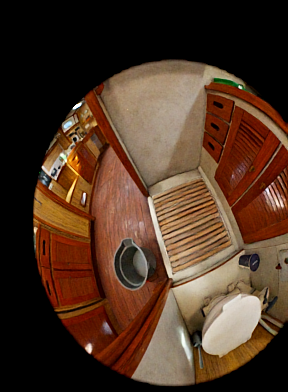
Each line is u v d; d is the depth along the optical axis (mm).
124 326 547
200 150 699
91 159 992
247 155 265
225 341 136
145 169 708
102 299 612
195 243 731
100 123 165
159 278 691
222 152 455
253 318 143
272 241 253
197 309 484
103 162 1330
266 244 303
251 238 429
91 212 990
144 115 302
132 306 630
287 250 131
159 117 348
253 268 361
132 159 563
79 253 524
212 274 544
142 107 246
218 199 768
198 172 906
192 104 286
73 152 439
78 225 592
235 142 294
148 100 214
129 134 377
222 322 184
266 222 284
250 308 171
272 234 242
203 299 502
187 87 158
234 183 468
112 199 968
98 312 406
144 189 770
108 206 950
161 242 763
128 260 675
